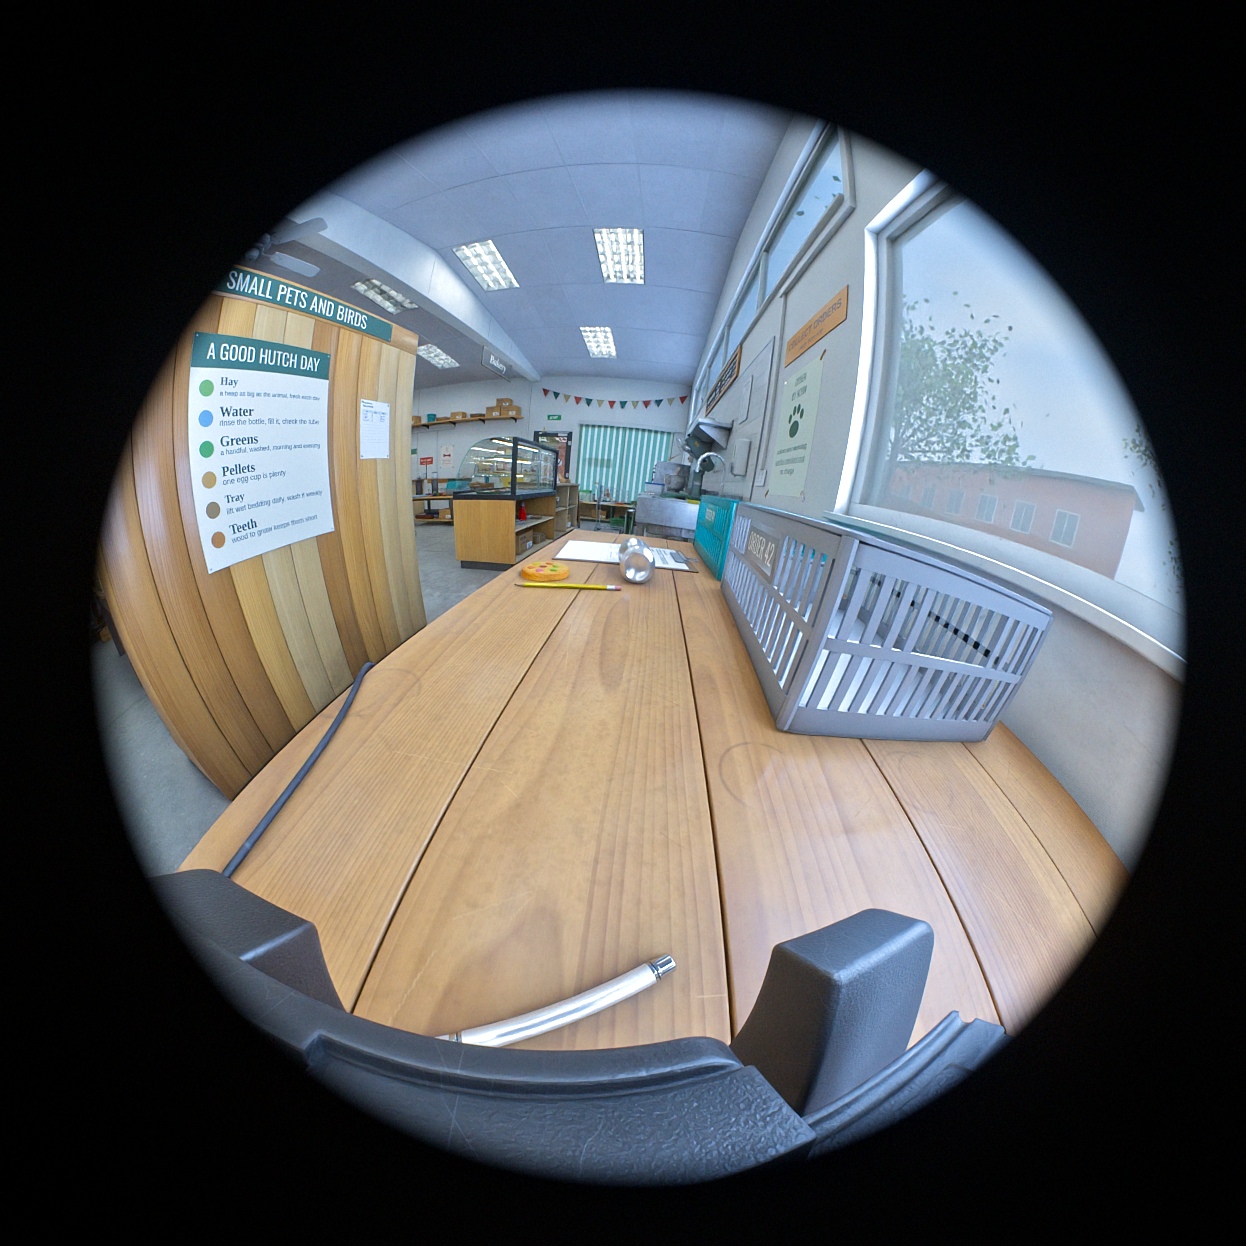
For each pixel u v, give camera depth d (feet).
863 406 2.230
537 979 0.284
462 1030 0.185
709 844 0.521
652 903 0.414
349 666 4.074
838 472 2.640
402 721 0.675
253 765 2.161
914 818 0.546
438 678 0.853
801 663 0.743
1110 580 0.457
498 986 0.262
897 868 0.440
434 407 20.562
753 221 4.230
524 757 0.660
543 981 0.283
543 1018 0.221
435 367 16.381
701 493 10.102
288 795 0.386
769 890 0.435
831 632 1.526
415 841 0.428
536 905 0.386
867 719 0.777
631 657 1.107
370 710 0.678
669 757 0.717
